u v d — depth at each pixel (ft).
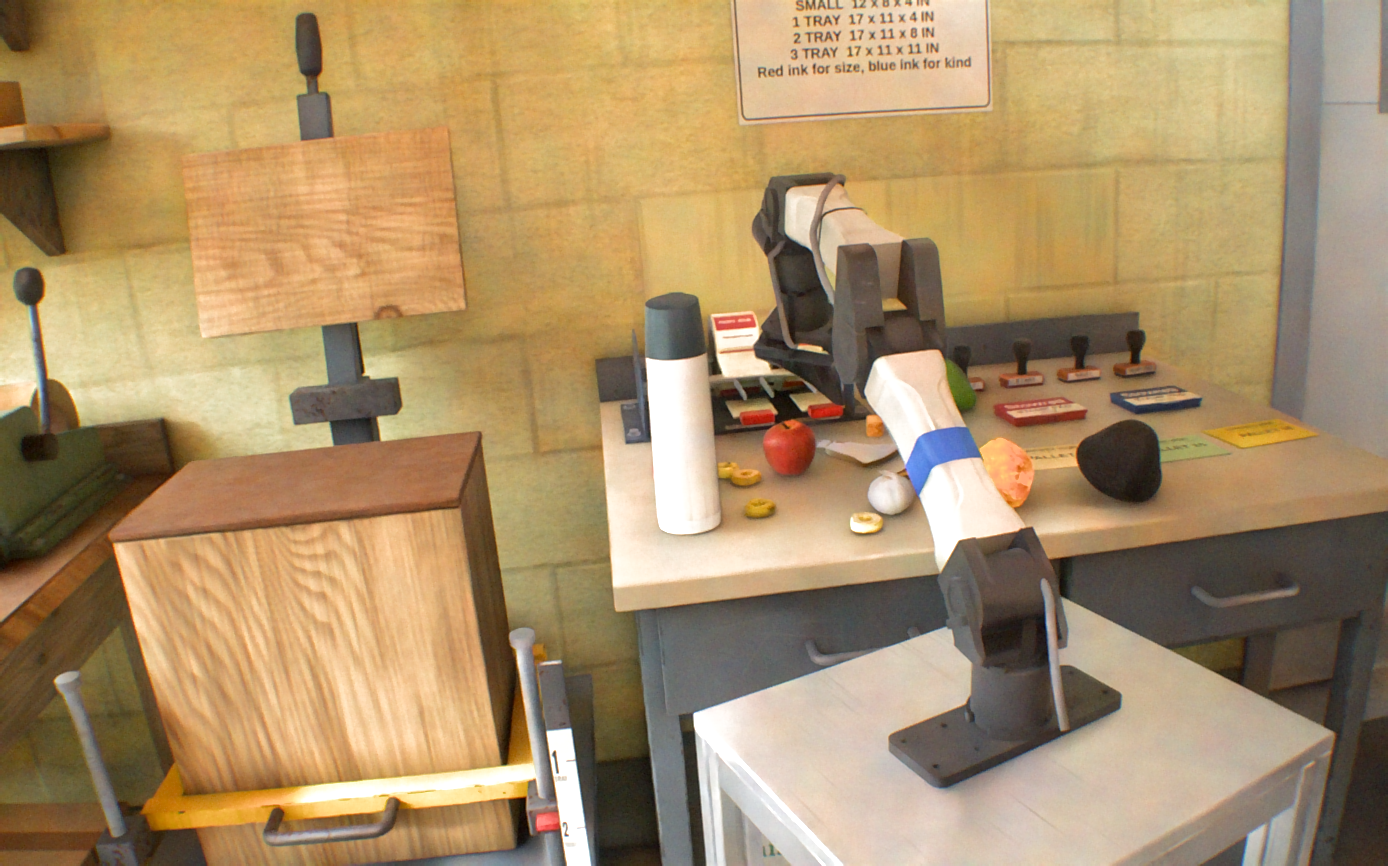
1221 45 5.312
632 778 6.240
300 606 3.730
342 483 3.921
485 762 4.005
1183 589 3.556
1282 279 5.726
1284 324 5.800
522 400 5.482
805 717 2.788
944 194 5.399
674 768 3.579
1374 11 5.866
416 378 5.384
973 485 2.687
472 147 5.074
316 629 3.764
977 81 5.233
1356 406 6.667
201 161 4.475
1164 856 2.212
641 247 5.312
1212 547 3.520
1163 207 5.551
